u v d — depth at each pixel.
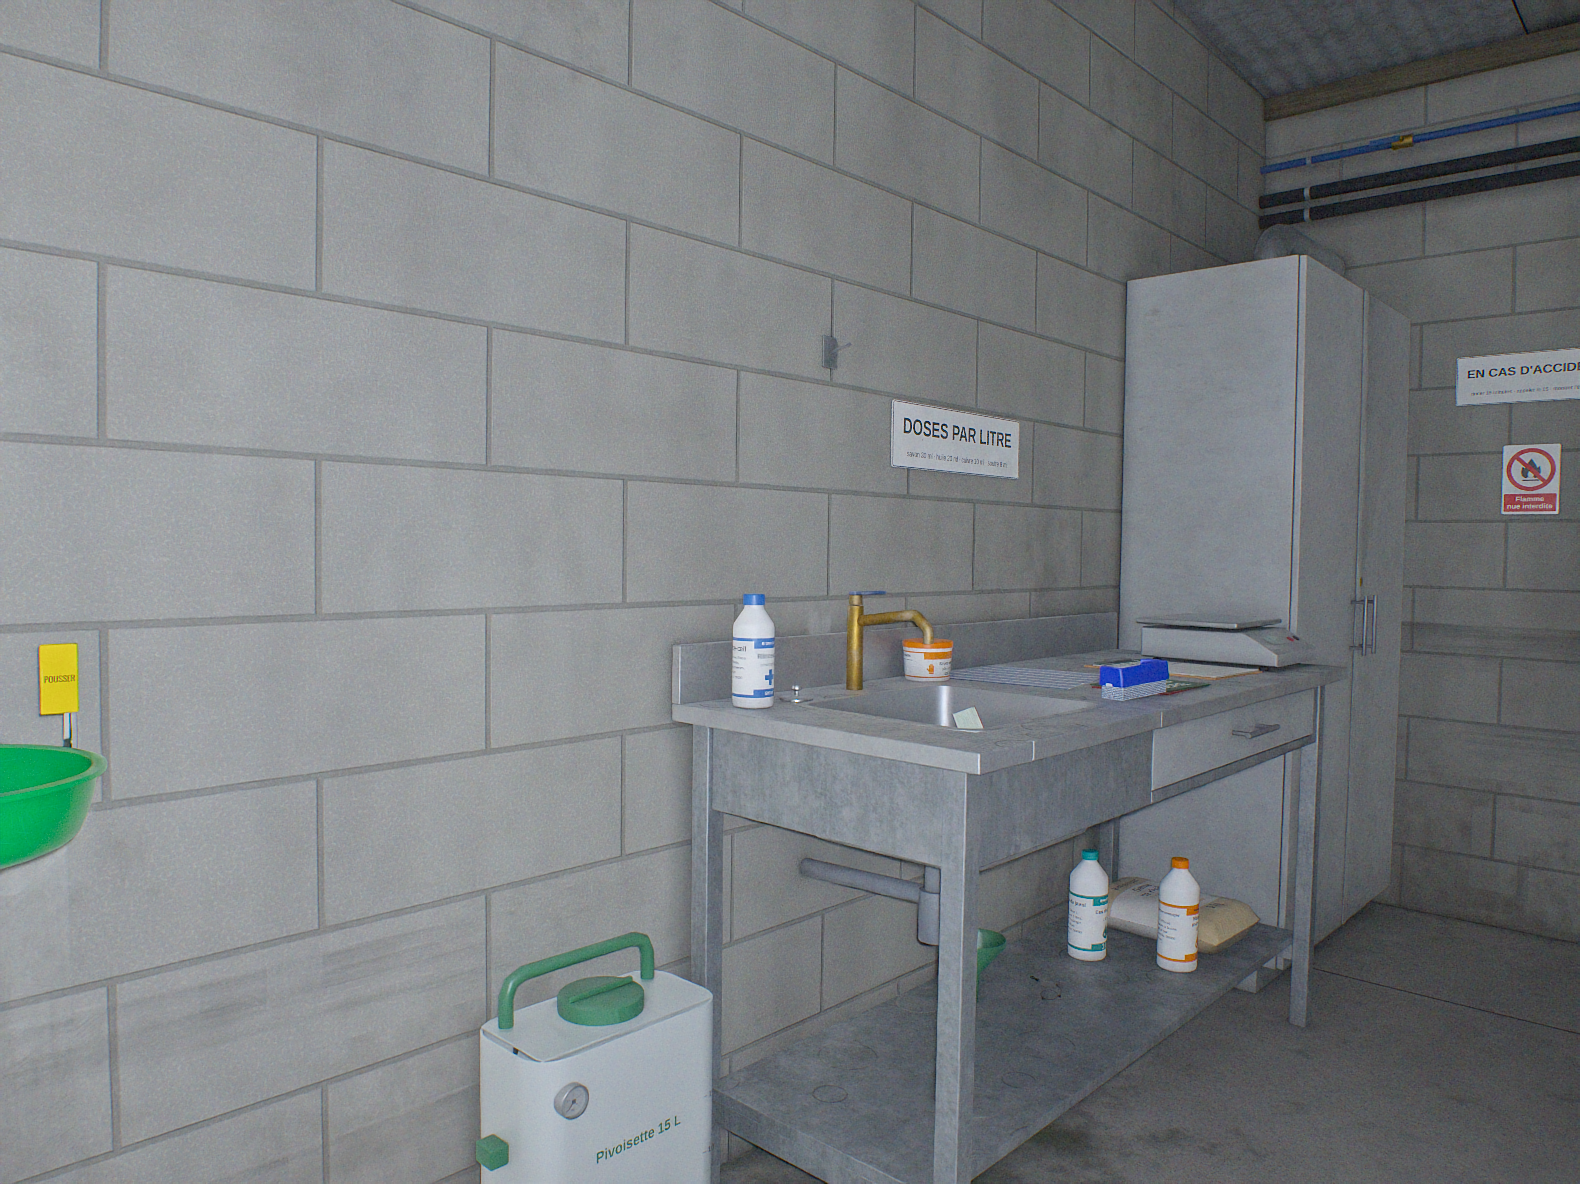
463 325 1.577
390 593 1.512
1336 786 3.051
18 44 1.166
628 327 1.794
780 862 2.109
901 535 2.346
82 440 1.231
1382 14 3.225
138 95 1.256
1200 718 2.104
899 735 1.596
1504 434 3.318
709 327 1.924
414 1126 1.565
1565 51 3.164
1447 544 3.433
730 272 1.955
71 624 1.230
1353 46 3.392
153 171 1.272
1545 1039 2.566
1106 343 2.981
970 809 1.525
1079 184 2.846
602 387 1.761
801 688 1.942
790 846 2.128
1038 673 2.405
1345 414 2.984
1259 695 2.204
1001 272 2.591
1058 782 1.711
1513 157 3.231
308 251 1.410
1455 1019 2.684
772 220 2.027
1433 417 3.452
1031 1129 1.771
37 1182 1.219
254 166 1.356
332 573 1.451
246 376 1.360
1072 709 1.981
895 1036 2.092
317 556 1.435
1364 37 3.359
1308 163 3.646
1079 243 2.856
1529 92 3.244
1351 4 3.180
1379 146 3.491
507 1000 1.545
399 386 1.510
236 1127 1.382
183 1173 1.335
